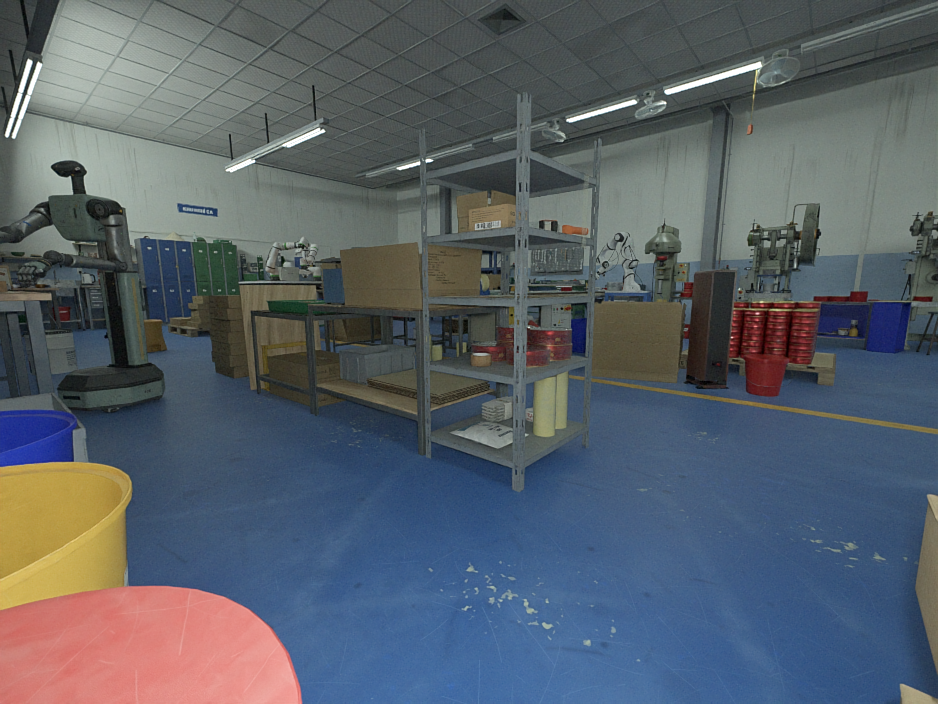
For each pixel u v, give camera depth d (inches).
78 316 328.24
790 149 287.75
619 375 149.00
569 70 241.96
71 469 26.84
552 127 303.18
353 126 324.87
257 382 128.44
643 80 254.74
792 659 37.79
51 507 26.79
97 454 83.88
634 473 74.02
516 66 237.43
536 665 36.89
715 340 131.38
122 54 228.81
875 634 40.64
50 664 12.54
